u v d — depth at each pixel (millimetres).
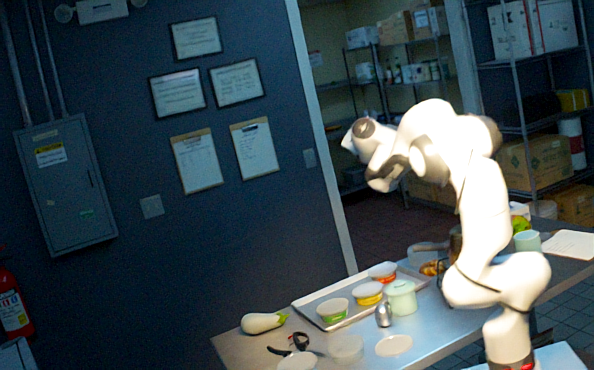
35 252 2544
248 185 3202
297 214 3391
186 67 2942
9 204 2456
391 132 1593
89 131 2672
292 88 3310
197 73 2973
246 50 3129
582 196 4202
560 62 4365
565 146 4048
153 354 2932
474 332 1716
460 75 4114
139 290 2875
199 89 2987
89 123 2669
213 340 1928
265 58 3198
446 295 1297
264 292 3302
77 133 2559
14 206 2472
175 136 2928
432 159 1202
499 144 1285
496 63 3799
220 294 3146
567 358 1522
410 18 5306
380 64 6159
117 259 2798
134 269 2854
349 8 7052
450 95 5737
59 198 2528
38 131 2446
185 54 2925
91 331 2728
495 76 4180
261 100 3207
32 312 2543
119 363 2821
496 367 1325
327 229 3513
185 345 3038
